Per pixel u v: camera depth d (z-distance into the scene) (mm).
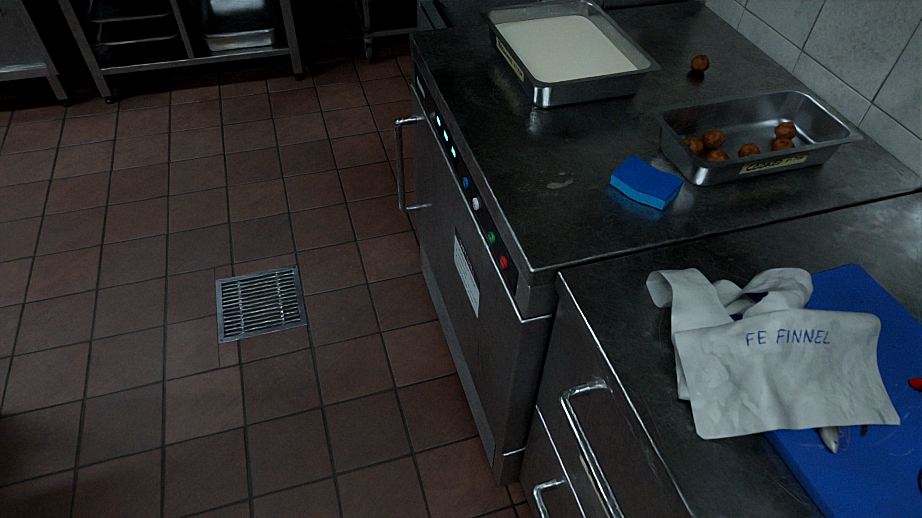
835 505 647
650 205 987
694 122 1105
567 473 1056
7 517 1455
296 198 2265
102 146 2424
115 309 1885
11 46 2366
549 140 1100
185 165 2366
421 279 2020
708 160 1046
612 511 764
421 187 1572
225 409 1671
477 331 1282
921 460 686
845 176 1065
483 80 1230
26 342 1790
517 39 1281
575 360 913
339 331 1864
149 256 2038
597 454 904
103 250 2048
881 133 1136
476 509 1515
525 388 1135
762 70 1304
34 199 2201
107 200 2218
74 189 2247
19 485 1507
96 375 1726
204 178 2318
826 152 1049
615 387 772
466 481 1562
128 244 2071
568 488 1068
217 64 2883
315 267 2038
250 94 2720
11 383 1697
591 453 814
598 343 801
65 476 1527
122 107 2611
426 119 1351
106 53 2596
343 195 2288
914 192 1056
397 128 1449
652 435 713
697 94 1228
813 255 928
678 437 713
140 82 2747
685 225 962
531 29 1314
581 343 877
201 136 2495
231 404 1682
